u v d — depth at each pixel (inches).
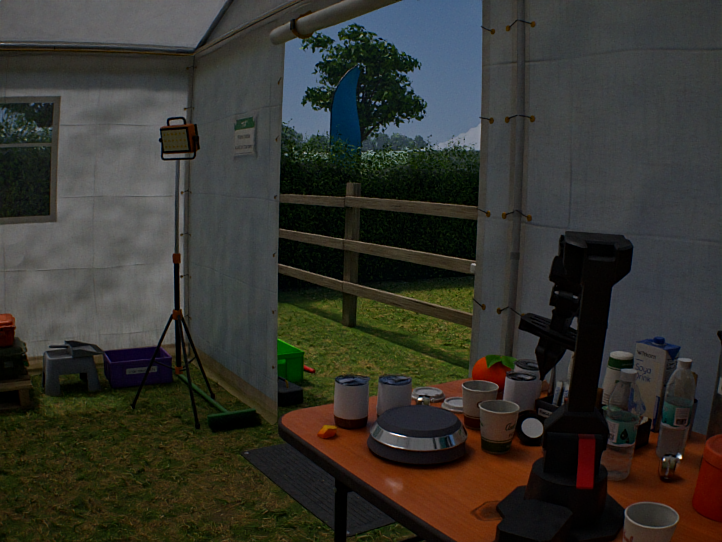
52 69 143.81
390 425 47.39
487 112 76.77
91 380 143.53
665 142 56.68
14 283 147.20
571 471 37.33
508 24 72.18
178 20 150.67
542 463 38.87
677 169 55.90
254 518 92.26
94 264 158.91
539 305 72.18
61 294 154.84
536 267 72.23
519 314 74.54
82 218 155.26
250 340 140.46
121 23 144.77
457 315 175.77
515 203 73.84
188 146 125.09
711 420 42.44
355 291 217.46
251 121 133.34
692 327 55.74
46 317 153.24
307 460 114.32
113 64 152.75
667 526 29.35
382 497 41.36
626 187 61.24
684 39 53.06
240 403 143.37
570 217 67.61
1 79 136.71
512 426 48.06
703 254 54.28
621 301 62.74
